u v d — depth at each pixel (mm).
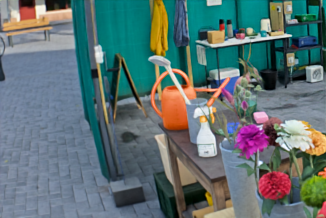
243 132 988
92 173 3035
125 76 5167
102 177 2984
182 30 5305
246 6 6144
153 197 2729
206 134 1692
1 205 2258
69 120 4361
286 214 976
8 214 2163
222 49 5962
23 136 3708
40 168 3000
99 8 4880
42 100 5164
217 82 5392
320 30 6303
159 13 5091
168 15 5430
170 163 2115
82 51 2814
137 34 5245
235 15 6060
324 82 6035
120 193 2540
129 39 5173
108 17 4968
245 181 1226
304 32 6769
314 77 6150
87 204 2518
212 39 5149
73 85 6093
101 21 4909
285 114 4661
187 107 1834
